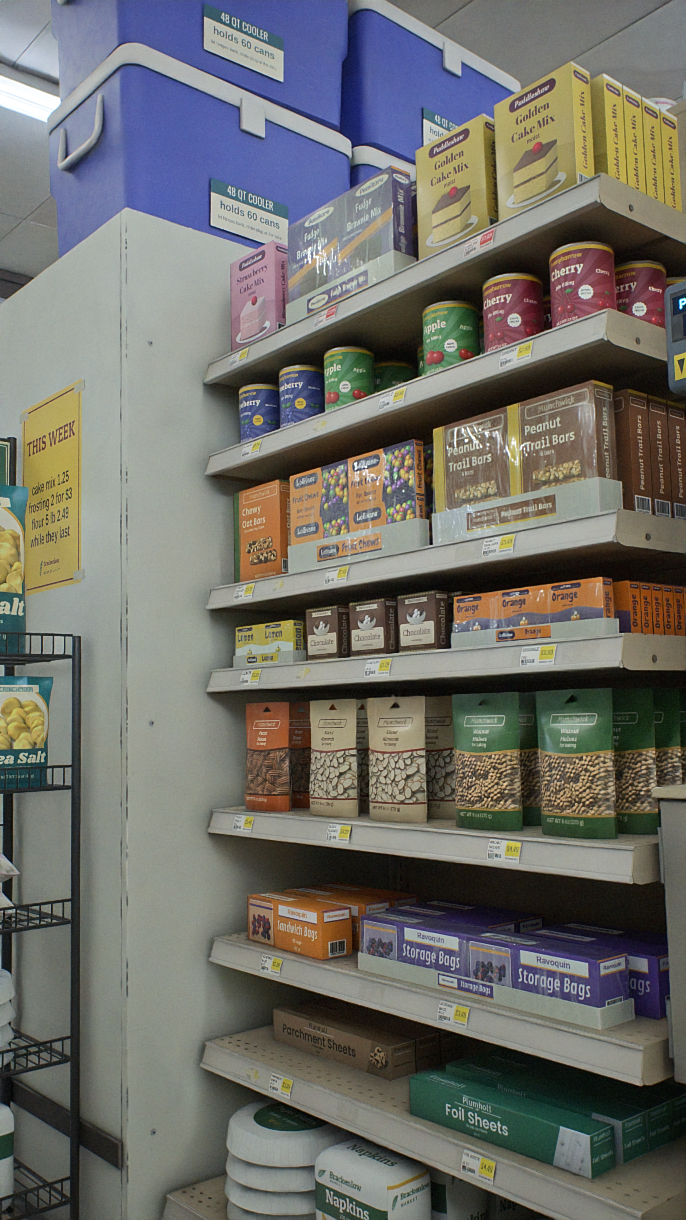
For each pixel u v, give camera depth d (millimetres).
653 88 4759
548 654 1372
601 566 1560
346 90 2559
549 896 1946
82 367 2084
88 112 2186
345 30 2462
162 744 1923
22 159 5236
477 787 1499
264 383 2057
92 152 2169
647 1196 1254
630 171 1485
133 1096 1824
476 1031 1432
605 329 1327
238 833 1870
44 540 2177
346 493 1745
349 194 1777
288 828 1774
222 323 2096
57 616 2115
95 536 2007
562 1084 1489
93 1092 1908
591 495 1365
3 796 2195
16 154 5189
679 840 1254
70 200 2259
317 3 2412
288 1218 1670
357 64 2518
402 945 1594
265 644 1897
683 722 1496
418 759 1620
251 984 1998
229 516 2064
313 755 1798
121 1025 1845
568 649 1353
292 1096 1696
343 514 1749
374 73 2523
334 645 1752
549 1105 1412
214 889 1965
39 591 2184
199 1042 1916
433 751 1686
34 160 5248
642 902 1797
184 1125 1881
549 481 1424
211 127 2193
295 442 1799
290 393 1877
